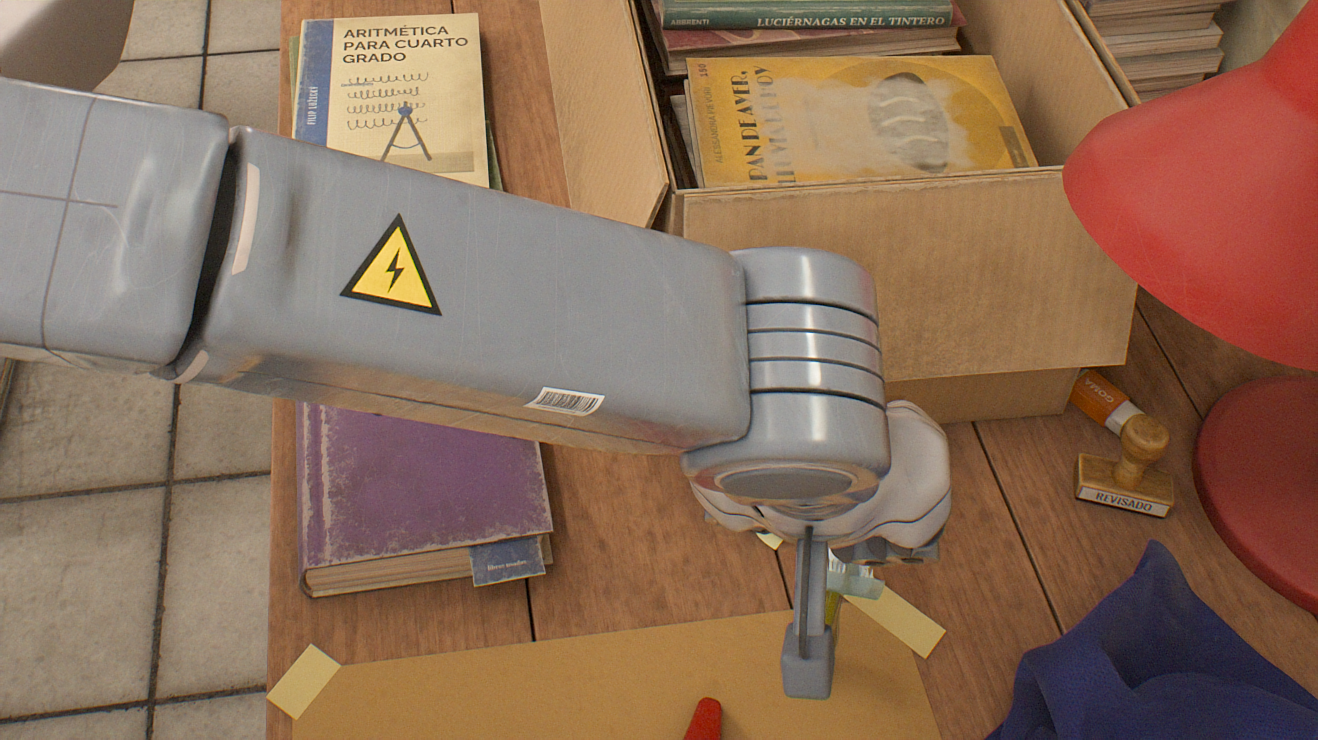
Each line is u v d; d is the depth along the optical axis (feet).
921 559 2.052
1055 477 3.015
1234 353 3.277
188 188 1.193
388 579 2.795
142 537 5.813
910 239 2.633
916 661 2.701
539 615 2.759
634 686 2.651
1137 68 3.694
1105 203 1.939
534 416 1.385
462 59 3.883
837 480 1.493
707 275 1.469
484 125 3.682
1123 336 2.770
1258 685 2.668
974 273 2.679
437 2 4.238
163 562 5.729
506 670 2.671
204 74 8.029
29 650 5.440
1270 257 1.819
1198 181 1.872
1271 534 2.849
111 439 6.170
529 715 2.606
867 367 1.516
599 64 3.050
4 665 5.393
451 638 2.722
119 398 6.335
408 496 2.821
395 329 1.256
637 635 2.727
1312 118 1.837
